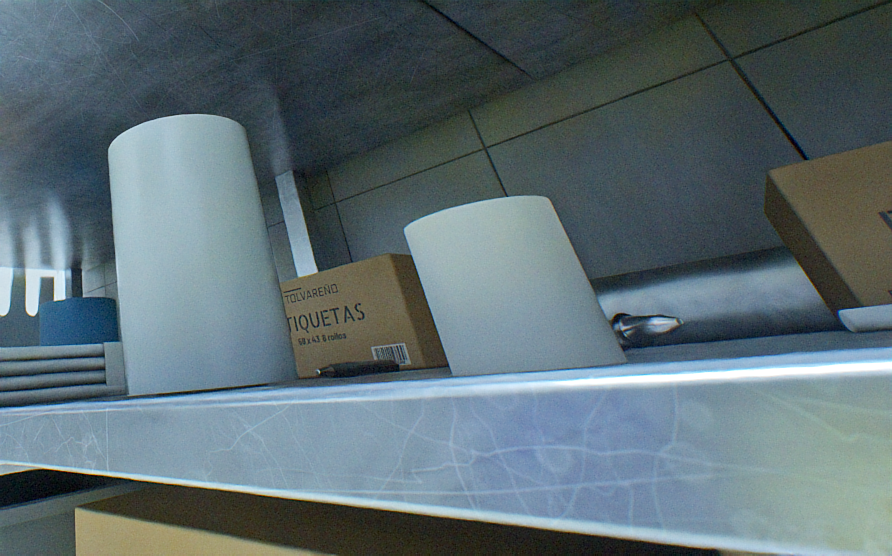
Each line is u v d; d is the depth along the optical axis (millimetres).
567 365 172
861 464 84
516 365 179
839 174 282
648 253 576
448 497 129
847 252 274
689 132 569
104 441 245
